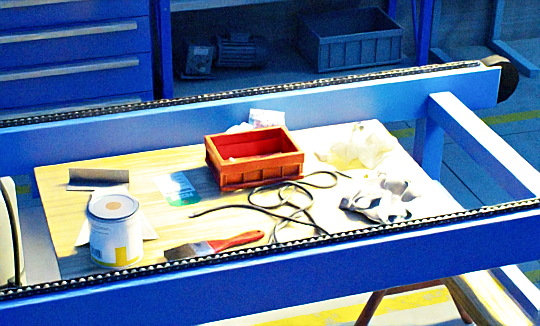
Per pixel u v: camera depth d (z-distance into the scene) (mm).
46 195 2342
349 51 4536
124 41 3902
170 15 4564
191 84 4427
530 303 2389
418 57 4608
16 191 3865
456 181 3973
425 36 4552
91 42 3862
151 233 2208
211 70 4557
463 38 5110
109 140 2493
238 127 2489
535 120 4436
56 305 1849
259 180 2369
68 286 1864
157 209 2295
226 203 2321
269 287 1984
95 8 3804
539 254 2170
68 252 2144
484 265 2135
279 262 1962
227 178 2344
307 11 4767
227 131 2492
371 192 2307
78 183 2382
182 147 2549
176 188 2373
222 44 4431
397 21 4944
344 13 4757
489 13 5088
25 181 3932
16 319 1837
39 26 3781
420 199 2347
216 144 2444
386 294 3041
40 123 2438
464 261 2112
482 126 2563
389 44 4583
